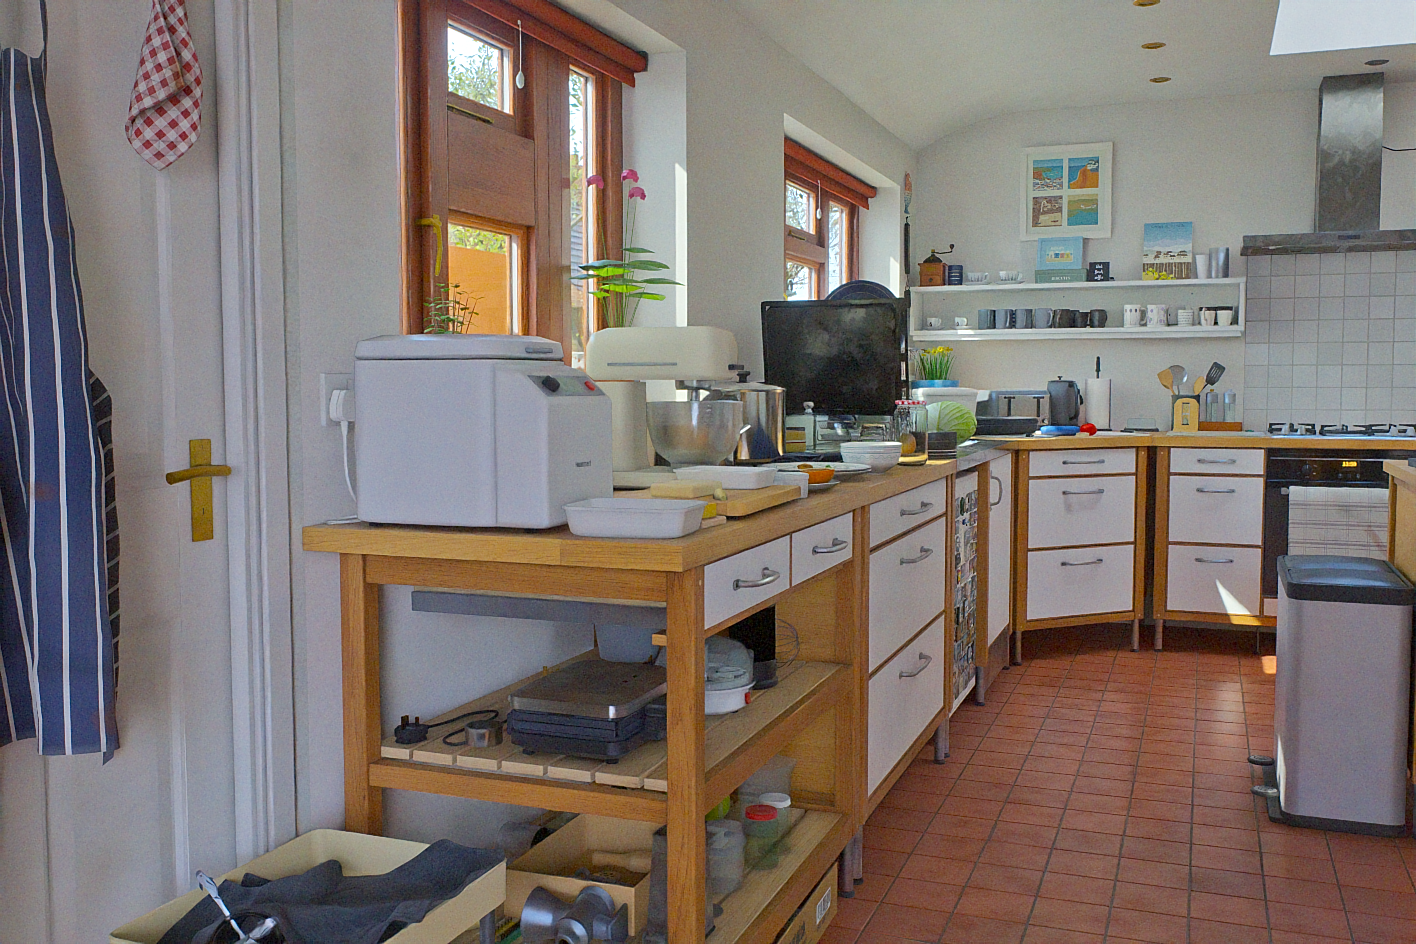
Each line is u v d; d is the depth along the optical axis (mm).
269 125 1943
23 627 1591
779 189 4283
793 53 4374
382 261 2237
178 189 1852
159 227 1832
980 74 5324
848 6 4182
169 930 1703
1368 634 3192
